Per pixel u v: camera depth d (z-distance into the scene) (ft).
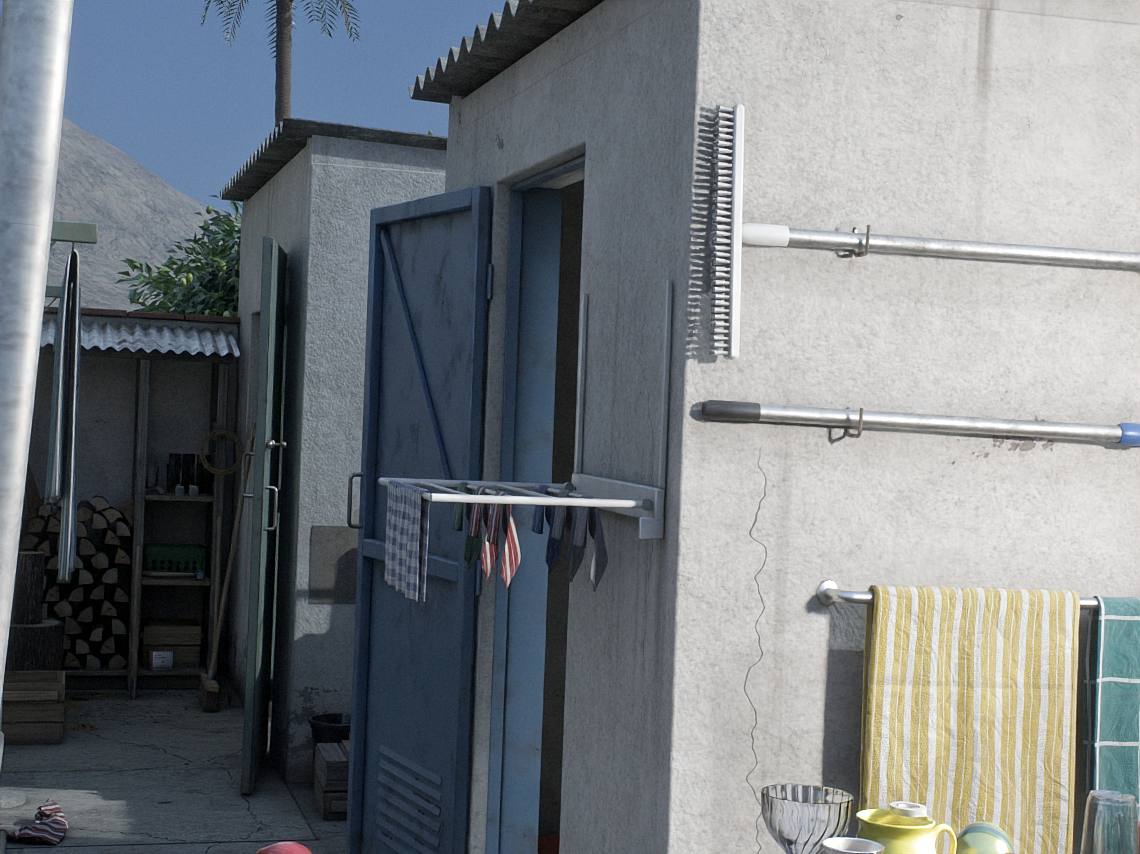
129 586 34.347
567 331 19.666
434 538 18.592
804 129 12.252
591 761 13.784
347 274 25.946
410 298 19.448
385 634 19.778
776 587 12.231
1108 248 12.851
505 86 17.389
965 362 12.580
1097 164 12.820
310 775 25.880
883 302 12.416
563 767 14.513
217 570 32.773
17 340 2.495
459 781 17.551
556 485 14.186
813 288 12.283
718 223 12.026
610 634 13.428
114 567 32.872
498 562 17.574
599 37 14.342
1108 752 12.543
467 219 18.090
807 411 12.154
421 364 19.060
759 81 12.166
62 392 15.155
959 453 12.574
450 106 19.875
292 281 27.374
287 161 29.171
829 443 12.322
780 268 12.220
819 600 12.300
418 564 12.475
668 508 12.254
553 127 15.529
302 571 25.823
